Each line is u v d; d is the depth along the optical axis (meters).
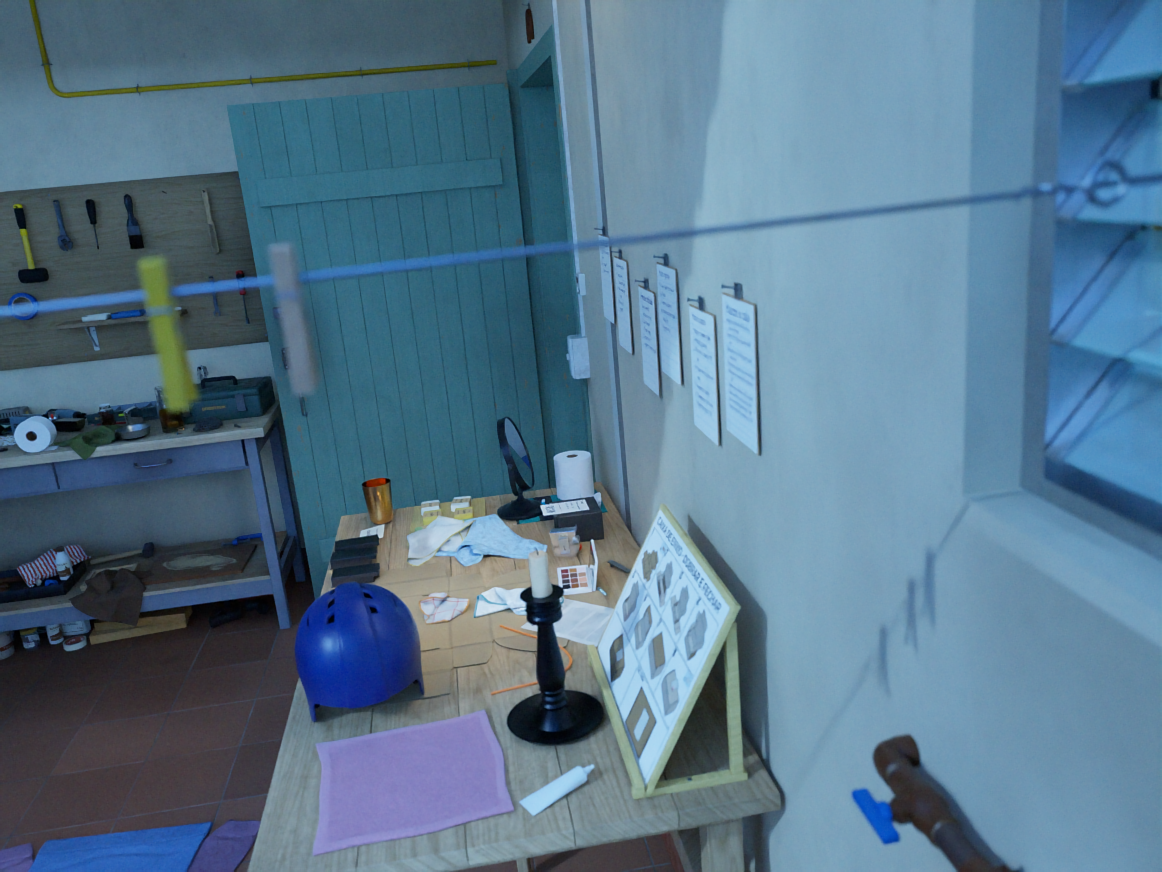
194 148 4.009
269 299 3.714
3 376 4.127
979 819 0.821
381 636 1.591
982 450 0.772
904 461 0.876
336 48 3.992
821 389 1.053
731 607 1.325
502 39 4.080
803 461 1.137
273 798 1.467
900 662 0.939
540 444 4.031
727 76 1.236
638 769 1.407
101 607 3.844
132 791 2.978
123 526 4.372
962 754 0.836
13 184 3.941
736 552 1.480
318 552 4.006
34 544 4.332
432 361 3.872
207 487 4.383
